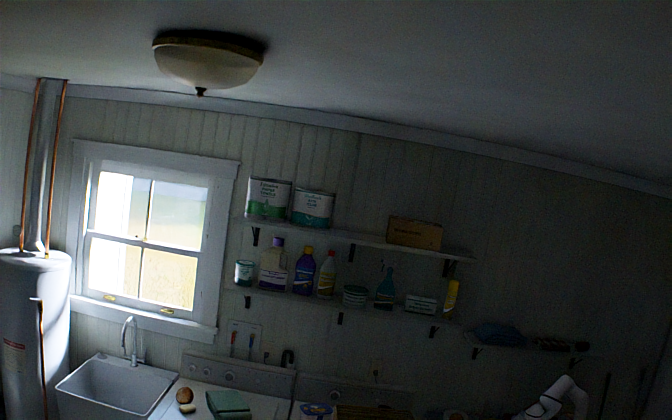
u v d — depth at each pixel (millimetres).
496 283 2823
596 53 684
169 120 2762
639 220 2747
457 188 2762
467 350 2878
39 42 1298
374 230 2806
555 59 786
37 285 2416
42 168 2495
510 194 2756
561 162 2687
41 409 2514
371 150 2751
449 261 2815
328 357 2907
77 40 1253
